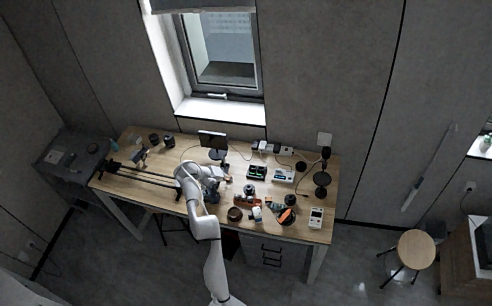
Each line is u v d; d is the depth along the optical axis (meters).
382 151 1.617
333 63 1.302
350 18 1.109
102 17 1.455
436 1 0.905
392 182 1.792
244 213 1.539
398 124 1.435
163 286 2.123
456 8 0.889
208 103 1.949
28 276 2.096
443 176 1.597
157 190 1.703
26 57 1.945
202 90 1.983
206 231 1.078
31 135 2.117
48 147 2.205
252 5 1.276
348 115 1.504
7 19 1.647
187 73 1.903
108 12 1.419
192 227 1.095
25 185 2.088
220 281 1.050
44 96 2.203
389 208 2.019
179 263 2.260
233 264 2.217
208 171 1.434
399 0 0.969
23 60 1.907
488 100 1.111
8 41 1.731
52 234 2.421
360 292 1.910
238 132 1.872
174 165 1.826
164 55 1.683
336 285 1.986
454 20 0.927
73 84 2.005
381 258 2.070
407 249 1.650
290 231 1.435
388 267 2.004
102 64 1.750
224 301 1.034
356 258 2.112
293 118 1.643
